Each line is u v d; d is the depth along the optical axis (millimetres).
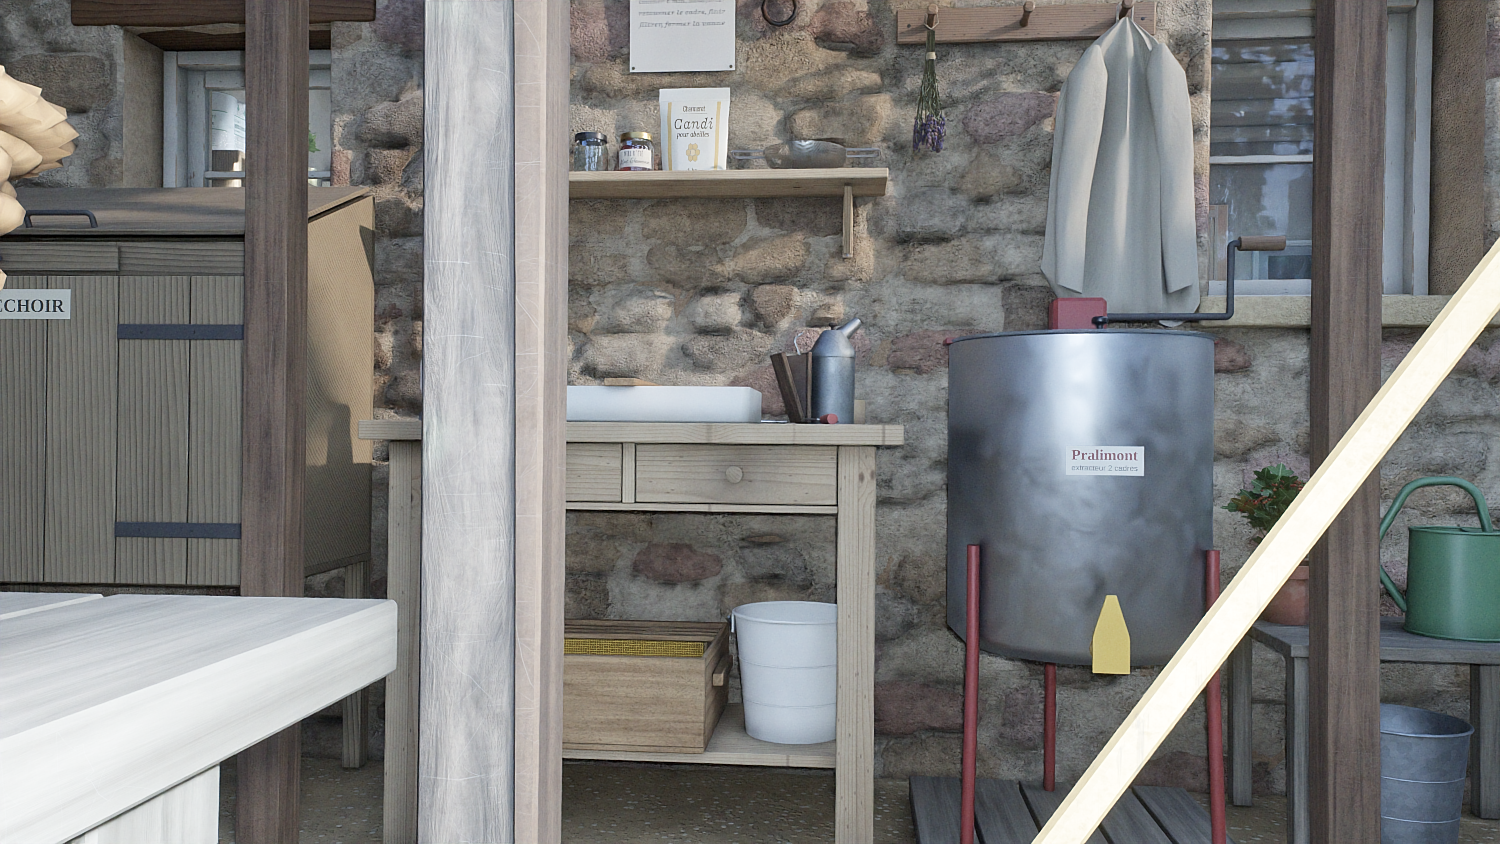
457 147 455
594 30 2752
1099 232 2559
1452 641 2210
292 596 1787
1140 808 2313
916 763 2665
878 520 2690
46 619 403
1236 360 2613
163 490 2250
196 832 343
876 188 2587
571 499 2118
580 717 2162
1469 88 2649
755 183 2546
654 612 2750
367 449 2719
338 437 2566
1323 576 1625
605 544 2749
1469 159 2651
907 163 2705
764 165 2711
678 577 2729
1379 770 1600
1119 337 1917
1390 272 2864
